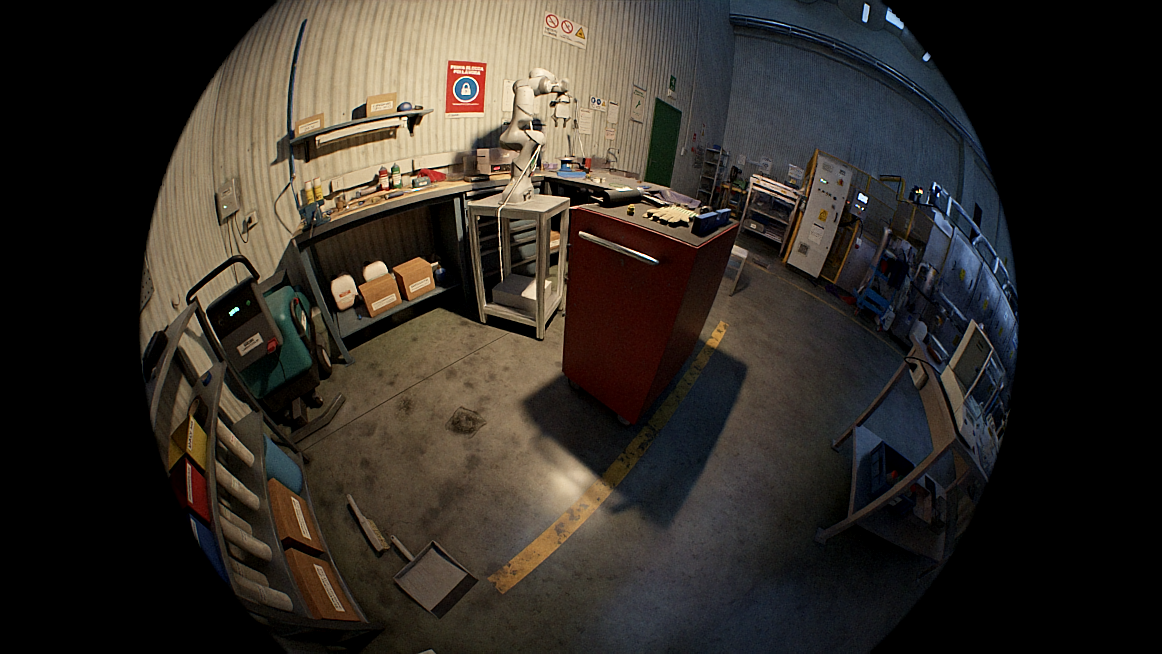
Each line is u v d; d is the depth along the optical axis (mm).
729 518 838
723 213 864
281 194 850
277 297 791
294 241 766
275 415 851
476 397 1287
